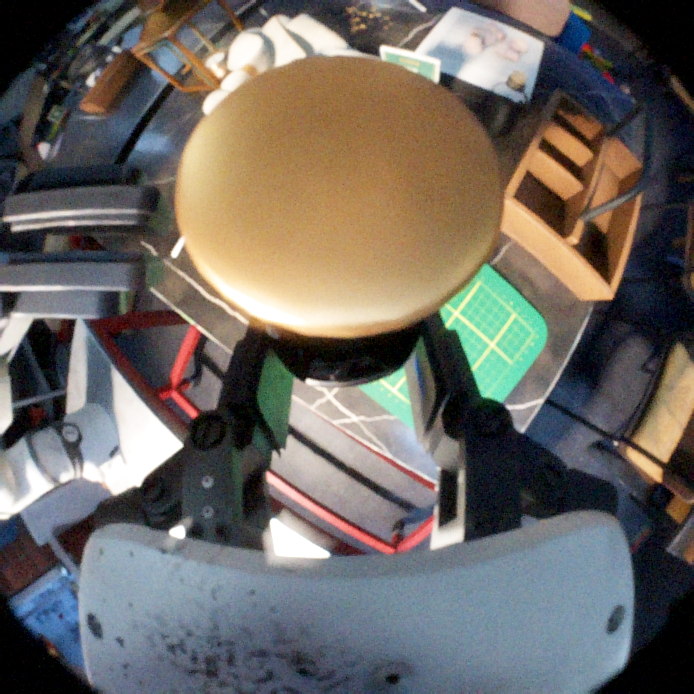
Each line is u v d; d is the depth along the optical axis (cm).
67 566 41.6
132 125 32.3
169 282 32.9
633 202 16.0
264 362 6.9
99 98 29.2
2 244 119.2
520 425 26.9
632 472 84.0
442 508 6.1
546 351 25.5
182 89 27.8
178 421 44.8
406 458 29.7
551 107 16.2
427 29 21.3
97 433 40.3
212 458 5.2
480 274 25.8
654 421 41.2
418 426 7.9
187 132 30.1
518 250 24.9
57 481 27.9
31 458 23.3
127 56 25.4
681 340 54.1
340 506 114.3
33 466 23.2
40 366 122.8
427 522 88.0
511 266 25.3
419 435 7.7
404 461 29.8
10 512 15.0
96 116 34.8
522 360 25.9
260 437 6.6
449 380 6.0
